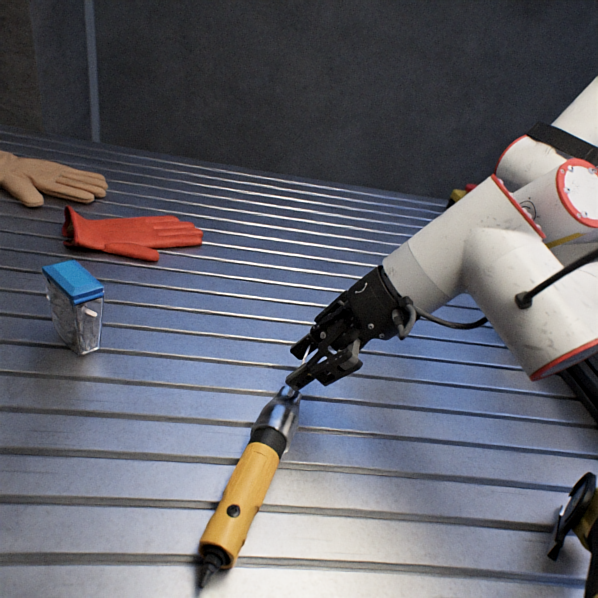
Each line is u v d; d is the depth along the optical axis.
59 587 0.436
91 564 0.466
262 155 1.982
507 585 0.513
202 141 1.942
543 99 1.913
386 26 1.748
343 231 1.112
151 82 1.817
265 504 0.531
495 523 0.573
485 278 0.466
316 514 0.545
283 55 1.783
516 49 1.811
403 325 0.503
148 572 0.457
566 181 0.531
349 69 1.818
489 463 0.637
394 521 0.543
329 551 0.503
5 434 0.544
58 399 0.592
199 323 0.753
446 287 0.503
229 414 0.620
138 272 0.833
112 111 1.869
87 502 0.507
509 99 1.906
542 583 0.536
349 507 0.546
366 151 1.991
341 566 0.503
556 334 0.424
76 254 0.841
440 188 2.095
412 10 1.726
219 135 1.931
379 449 0.620
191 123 1.902
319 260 0.994
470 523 0.571
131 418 0.598
